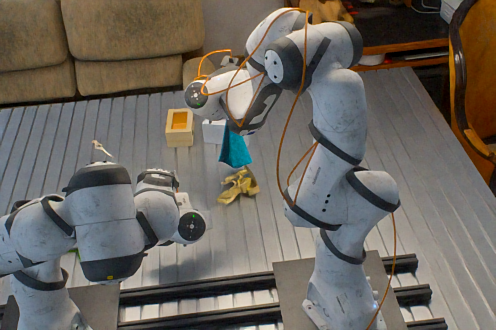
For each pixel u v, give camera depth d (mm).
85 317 1583
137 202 1166
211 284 1652
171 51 3164
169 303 1649
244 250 1787
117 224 1079
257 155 2136
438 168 2026
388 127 2222
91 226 1072
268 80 1431
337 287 1469
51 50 3096
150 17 3074
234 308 1585
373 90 2445
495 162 2246
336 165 1277
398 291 1604
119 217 1083
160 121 2337
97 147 2227
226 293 1664
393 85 2443
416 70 3084
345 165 1276
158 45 3113
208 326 1577
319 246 1439
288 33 1303
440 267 1694
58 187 2079
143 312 1645
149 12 3067
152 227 1154
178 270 1755
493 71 2599
